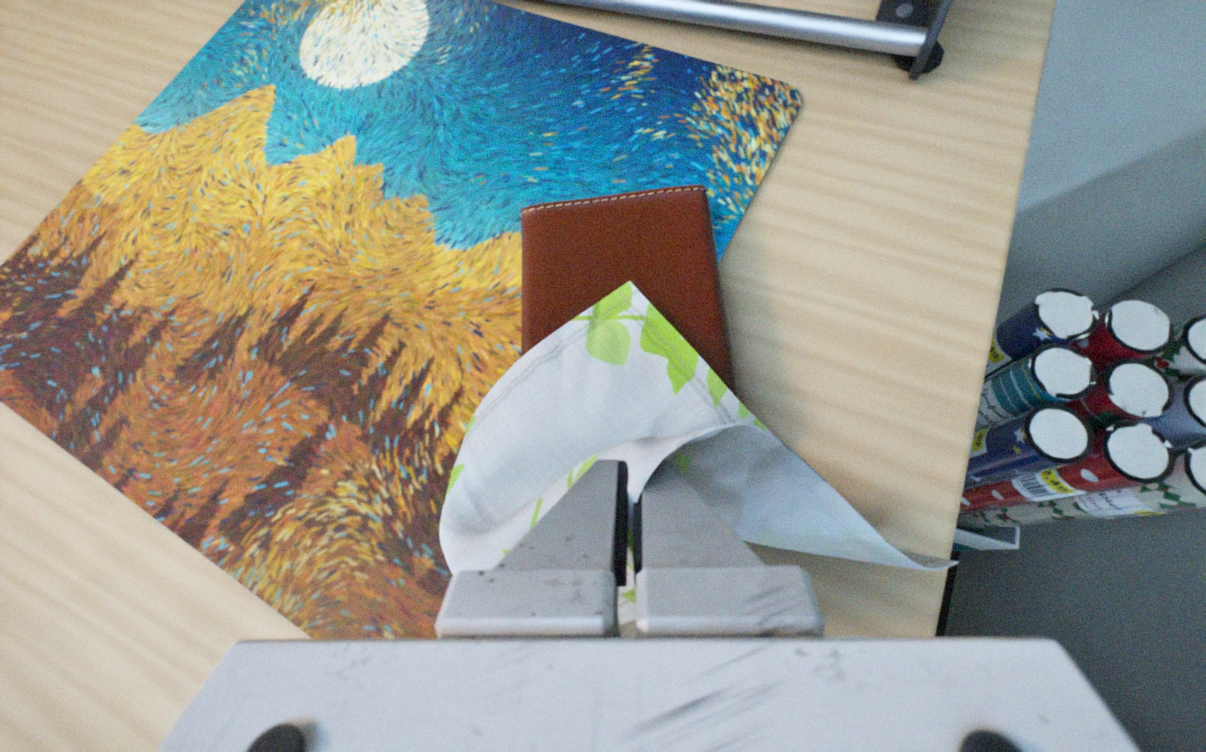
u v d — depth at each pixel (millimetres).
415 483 218
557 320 212
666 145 258
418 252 256
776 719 59
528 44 294
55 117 332
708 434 113
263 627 209
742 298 229
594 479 118
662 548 95
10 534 238
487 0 315
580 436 196
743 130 255
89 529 234
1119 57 463
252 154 294
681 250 215
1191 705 447
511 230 253
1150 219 593
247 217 279
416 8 316
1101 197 591
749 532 170
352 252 262
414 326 243
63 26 363
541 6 307
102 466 240
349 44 313
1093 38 457
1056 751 54
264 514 222
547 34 294
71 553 231
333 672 68
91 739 204
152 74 333
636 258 216
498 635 80
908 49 244
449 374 232
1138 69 466
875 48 249
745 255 236
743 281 232
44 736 207
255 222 277
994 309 213
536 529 102
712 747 57
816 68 265
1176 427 376
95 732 204
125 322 266
